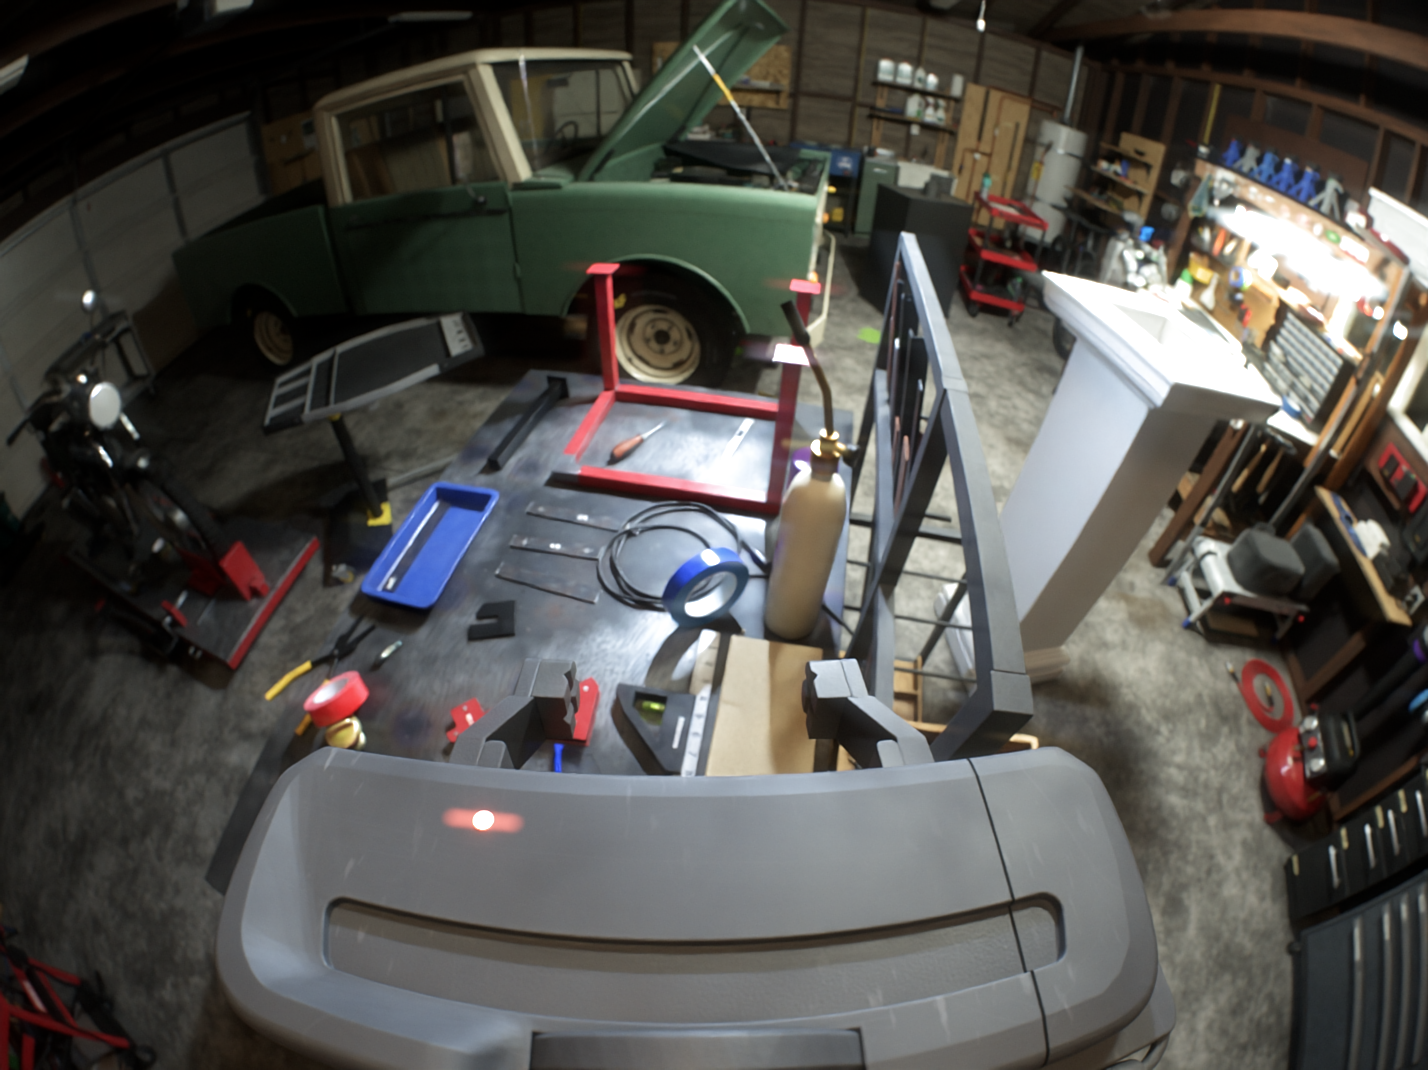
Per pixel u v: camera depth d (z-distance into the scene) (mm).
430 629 741
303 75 3520
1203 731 1564
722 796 109
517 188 1929
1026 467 1415
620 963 79
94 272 2180
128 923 814
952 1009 69
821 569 658
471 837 95
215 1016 750
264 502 2183
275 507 2162
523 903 85
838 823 104
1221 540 1925
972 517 358
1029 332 3828
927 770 115
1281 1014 736
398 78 1540
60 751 1105
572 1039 59
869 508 2291
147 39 1386
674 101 2258
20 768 946
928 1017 68
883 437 885
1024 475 1428
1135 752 1534
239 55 2278
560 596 796
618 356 2520
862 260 4585
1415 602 958
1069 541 1254
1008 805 105
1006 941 80
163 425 2719
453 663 707
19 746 1008
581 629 759
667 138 2840
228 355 3405
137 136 1974
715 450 1040
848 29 3917
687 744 643
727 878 93
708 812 105
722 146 2996
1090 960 71
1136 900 80
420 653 713
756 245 1974
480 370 2971
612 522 897
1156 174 2862
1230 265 2074
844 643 1836
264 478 2305
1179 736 1560
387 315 3621
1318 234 1194
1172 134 2614
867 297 3841
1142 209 3163
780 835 101
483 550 848
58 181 1355
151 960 770
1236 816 1311
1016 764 115
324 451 2453
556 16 4116
